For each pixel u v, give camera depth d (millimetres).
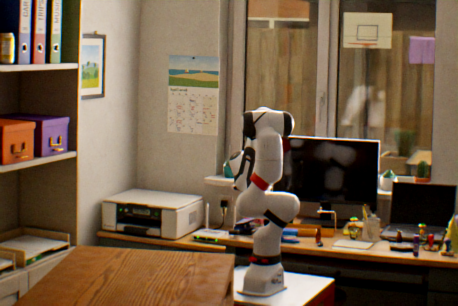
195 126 4345
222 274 2195
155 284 2075
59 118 3149
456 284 3244
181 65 4382
